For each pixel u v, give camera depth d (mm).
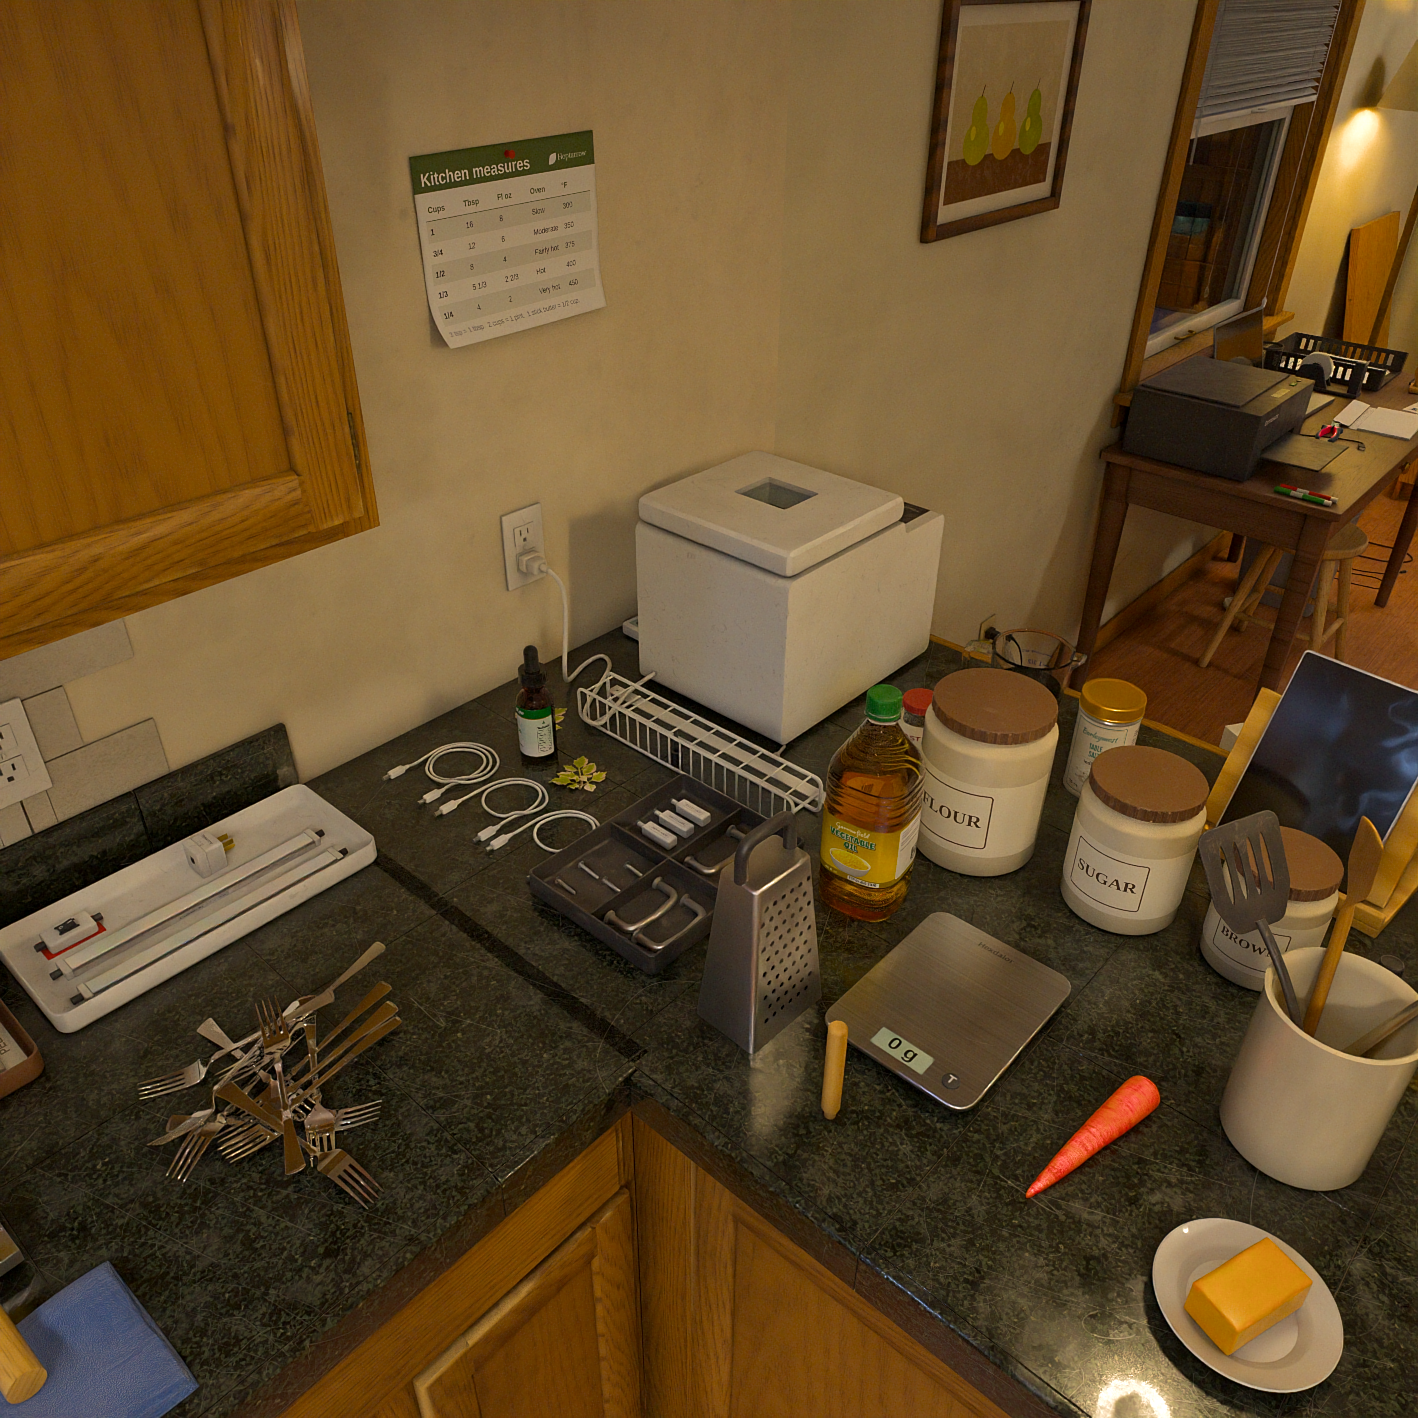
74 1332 889
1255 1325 873
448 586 1555
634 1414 1474
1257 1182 1015
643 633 1654
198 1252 953
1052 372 2671
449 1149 1037
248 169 841
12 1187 1002
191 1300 919
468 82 1301
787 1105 1079
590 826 1423
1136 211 2685
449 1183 1008
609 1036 1147
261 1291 926
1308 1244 966
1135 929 1262
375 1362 994
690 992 1196
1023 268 2392
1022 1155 1036
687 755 1551
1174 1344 896
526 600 1674
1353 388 3373
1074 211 2464
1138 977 1218
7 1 705
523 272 1455
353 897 1313
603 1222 1213
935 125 1969
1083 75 2284
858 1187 1008
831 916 1293
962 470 2522
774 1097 1087
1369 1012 1017
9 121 728
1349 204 3859
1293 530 2801
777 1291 1126
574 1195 1145
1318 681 1326
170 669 1297
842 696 1627
